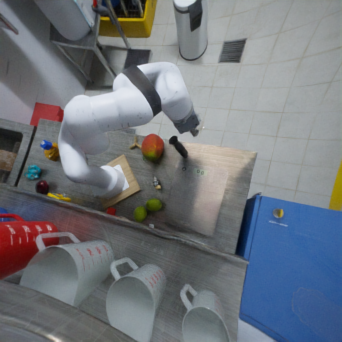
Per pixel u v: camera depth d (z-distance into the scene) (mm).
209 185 749
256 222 653
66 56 1830
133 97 405
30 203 558
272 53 1645
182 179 784
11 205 575
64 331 102
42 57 1732
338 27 1558
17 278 526
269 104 1584
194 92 1790
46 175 1027
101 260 402
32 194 546
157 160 858
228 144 1627
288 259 613
